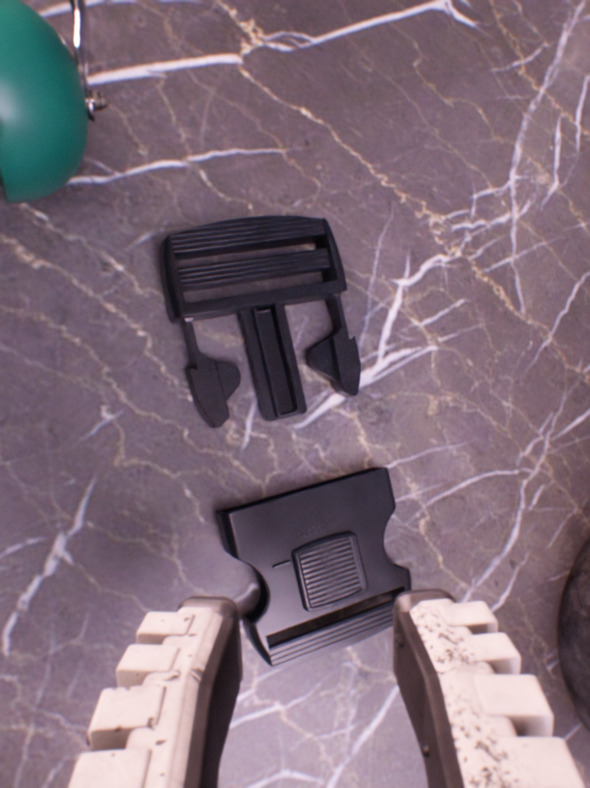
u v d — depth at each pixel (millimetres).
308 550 205
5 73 149
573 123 279
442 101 255
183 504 206
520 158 267
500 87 266
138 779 95
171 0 219
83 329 199
